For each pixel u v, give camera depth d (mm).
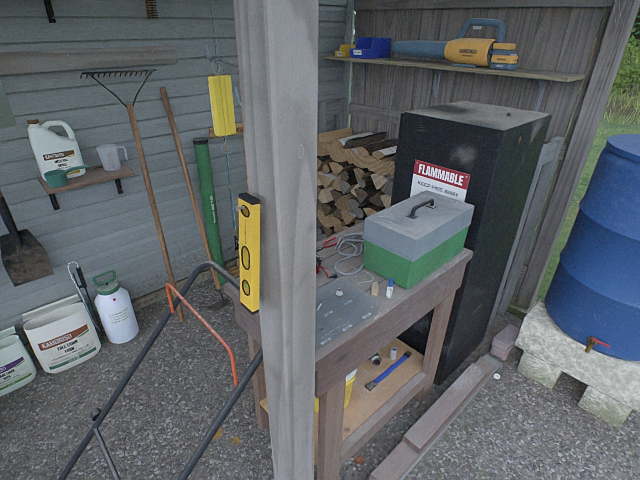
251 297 685
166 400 1910
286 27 499
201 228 2329
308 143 604
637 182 1370
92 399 1905
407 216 1368
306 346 820
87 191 2037
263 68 521
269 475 1592
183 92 2188
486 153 1405
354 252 1536
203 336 2315
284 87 533
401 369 1827
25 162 1801
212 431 963
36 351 1933
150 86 2054
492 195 1489
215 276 2431
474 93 2336
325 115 2898
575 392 1968
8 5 1543
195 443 1712
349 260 1499
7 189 1787
